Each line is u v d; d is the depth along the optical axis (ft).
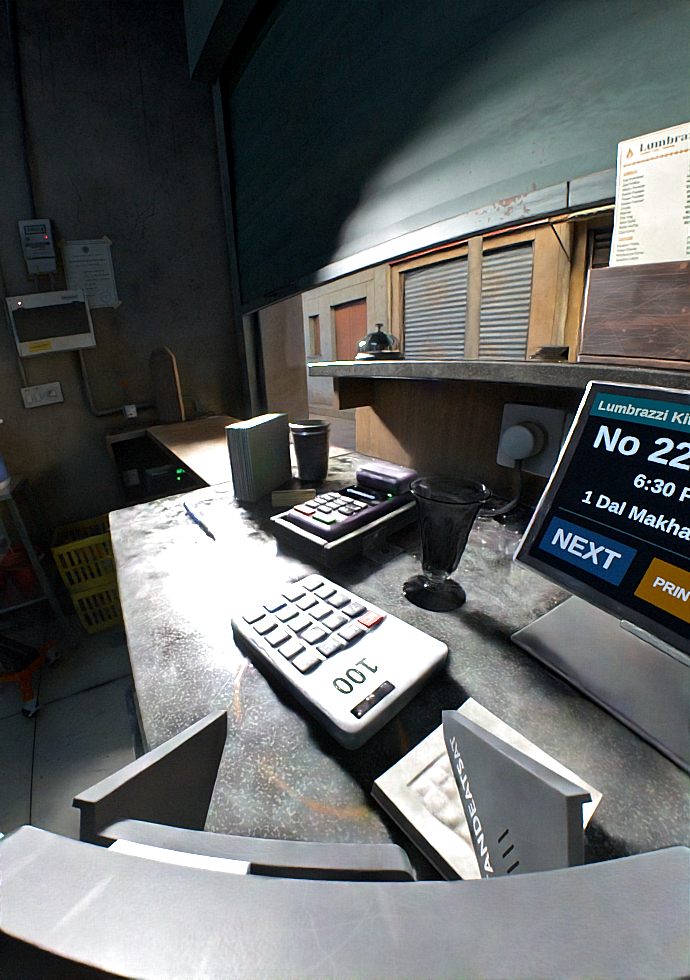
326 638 0.804
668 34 0.612
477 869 0.358
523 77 1.103
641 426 0.628
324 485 1.923
